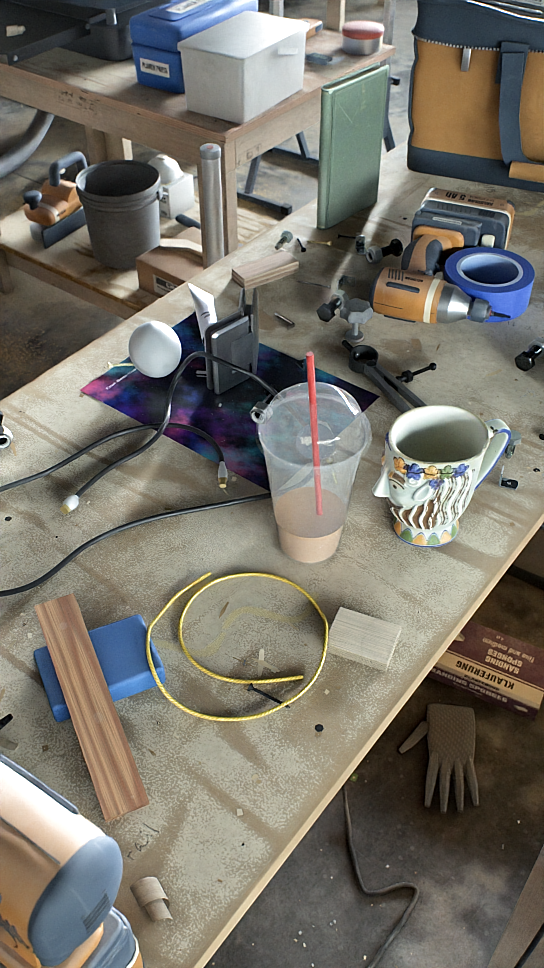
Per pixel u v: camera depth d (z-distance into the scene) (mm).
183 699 790
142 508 959
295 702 788
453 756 1768
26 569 899
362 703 786
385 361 1144
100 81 2233
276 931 1559
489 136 1433
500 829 1686
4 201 3496
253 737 763
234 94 1996
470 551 912
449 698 1889
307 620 851
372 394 1094
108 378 1121
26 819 435
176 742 760
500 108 1373
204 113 2076
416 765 1781
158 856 691
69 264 2768
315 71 2272
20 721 776
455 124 1444
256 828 707
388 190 1479
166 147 2172
